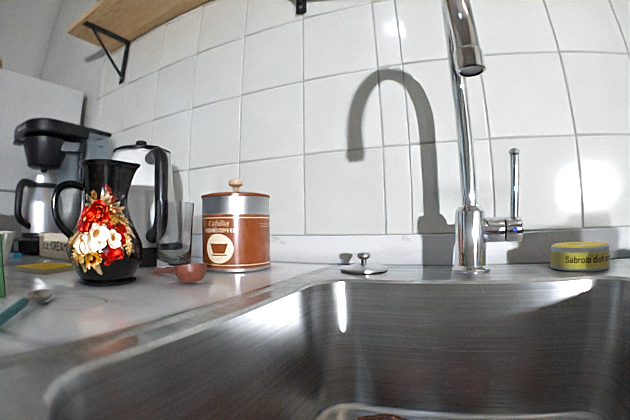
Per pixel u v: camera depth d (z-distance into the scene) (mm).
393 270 453
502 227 374
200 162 721
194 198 723
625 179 388
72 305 231
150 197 534
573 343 281
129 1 685
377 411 353
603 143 406
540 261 432
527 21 457
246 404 233
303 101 625
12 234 411
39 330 160
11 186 700
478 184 492
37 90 762
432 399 336
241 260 472
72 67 1085
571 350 280
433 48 526
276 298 303
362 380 372
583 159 421
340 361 379
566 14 425
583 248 311
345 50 593
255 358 256
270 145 647
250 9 693
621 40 381
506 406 300
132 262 348
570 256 324
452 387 329
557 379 281
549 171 446
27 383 91
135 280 367
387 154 554
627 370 212
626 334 231
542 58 449
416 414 336
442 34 520
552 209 442
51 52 1241
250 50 683
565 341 285
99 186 334
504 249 456
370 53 573
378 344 371
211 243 476
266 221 512
